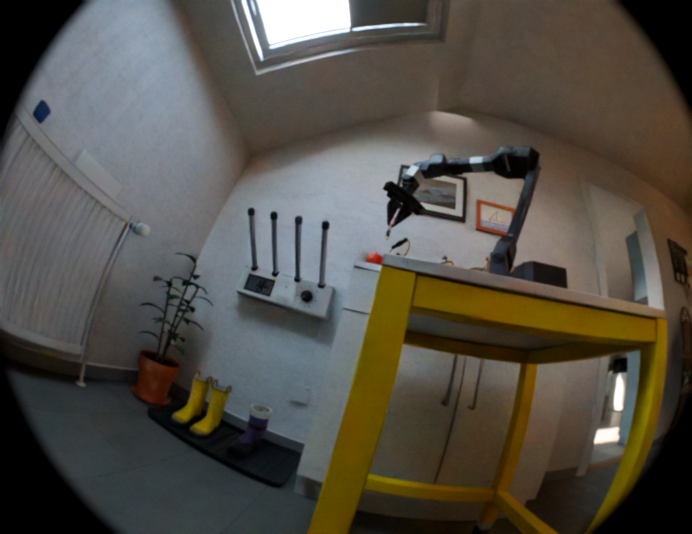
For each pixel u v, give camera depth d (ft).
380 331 0.814
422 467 1.922
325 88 4.546
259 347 3.761
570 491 1.756
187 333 3.900
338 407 2.245
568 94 4.054
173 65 2.630
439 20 3.701
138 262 3.087
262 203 4.880
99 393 1.960
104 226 2.119
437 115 5.658
